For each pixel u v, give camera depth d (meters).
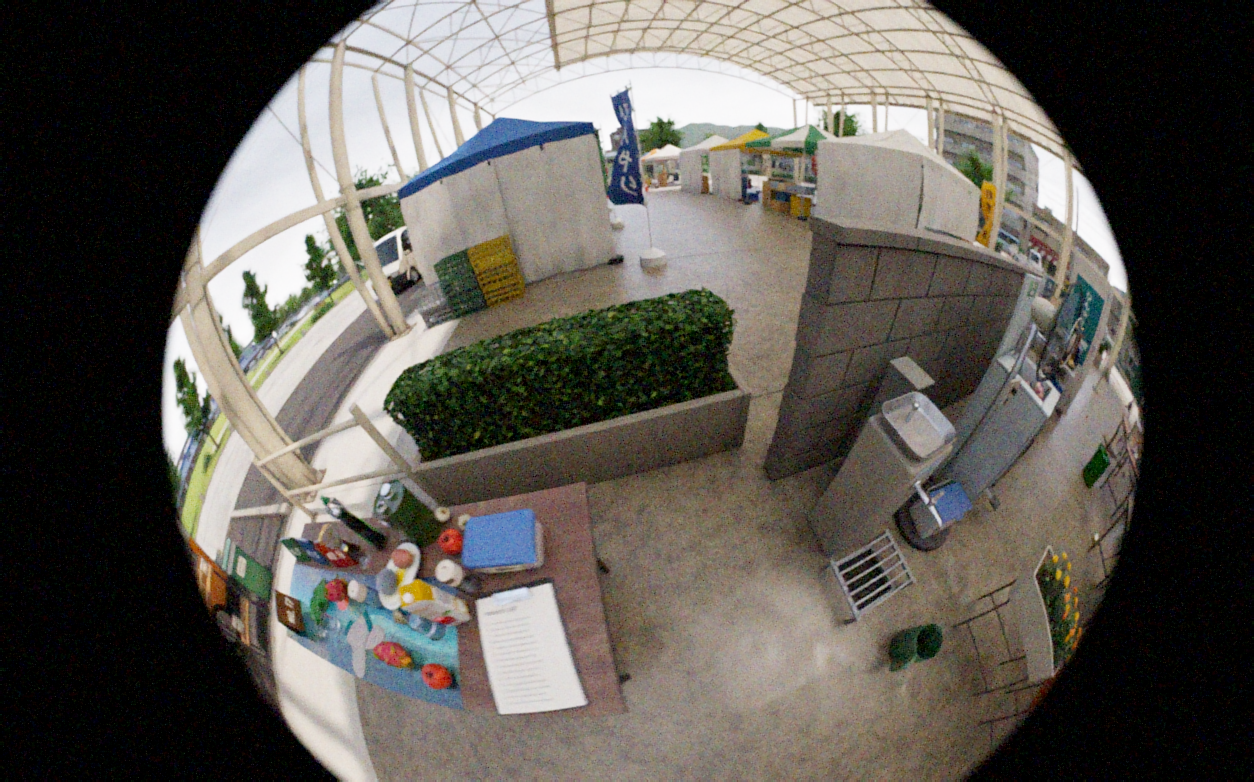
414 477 1.349
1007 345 0.716
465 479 1.363
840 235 0.628
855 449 0.888
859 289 0.770
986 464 0.864
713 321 1.181
